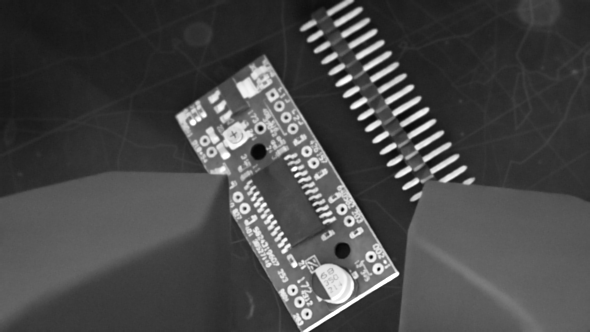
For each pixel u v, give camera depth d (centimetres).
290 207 17.1
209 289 7.3
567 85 16.5
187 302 6.7
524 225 7.3
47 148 18.7
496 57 16.8
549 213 7.8
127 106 18.3
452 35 17.0
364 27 17.4
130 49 18.4
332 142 17.4
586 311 5.2
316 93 17.5
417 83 17.1
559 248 6.6
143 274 6.1
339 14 17.5
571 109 16.5
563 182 16.5
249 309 17.6
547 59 16.6
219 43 18.0
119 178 8.5
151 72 18.3
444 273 6.2
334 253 17.2
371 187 17.2
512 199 8.3
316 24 17.4
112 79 18.4
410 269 6.8
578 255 6.5
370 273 17.0
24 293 5.1
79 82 18.6
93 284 5.5
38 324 5.1
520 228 7.2
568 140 16.5
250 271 17.6
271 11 17.8
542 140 16.6
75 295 5.4
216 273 7.9
